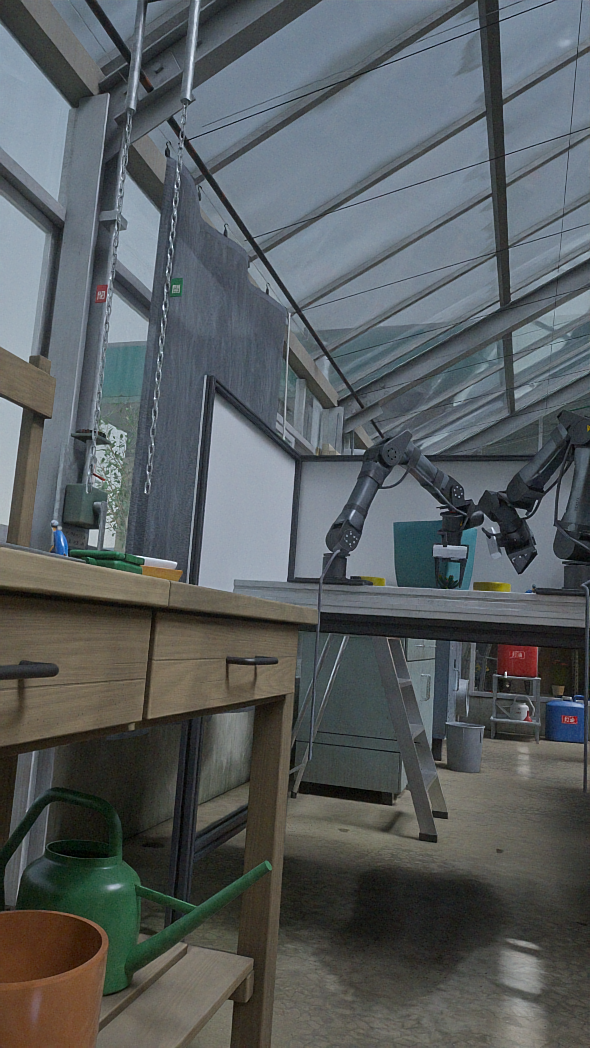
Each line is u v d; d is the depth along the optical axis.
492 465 2.552
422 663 3.990
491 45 2.740
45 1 1.971
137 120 2.185
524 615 1.624
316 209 3.308
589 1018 1.534
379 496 2.647
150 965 1.164
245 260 2.884
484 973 1.714
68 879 1.077
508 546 1.969
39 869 1.105
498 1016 1.518
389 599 1.726
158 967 1.159
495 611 1.642
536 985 1.670
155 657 0.791
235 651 1.010
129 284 2.531
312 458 2.721
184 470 2.572
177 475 2.521
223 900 1.053
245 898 1.238
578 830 3.163
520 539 1.929
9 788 1.444
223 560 2.085
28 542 1.534
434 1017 1.496
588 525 1.690
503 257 4.225
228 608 0.942
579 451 1.693
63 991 0.722
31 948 0.870
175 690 0.838
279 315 3.317
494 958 1.801
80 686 0.658
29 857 1.973
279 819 1.257
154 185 2.629
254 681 1.083
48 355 2.139
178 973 1.144
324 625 1.758
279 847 1.260
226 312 2.768
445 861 2.579
